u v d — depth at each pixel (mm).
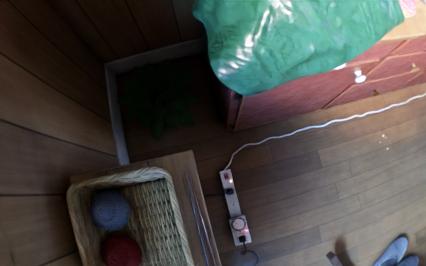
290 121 1263
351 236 1154
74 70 841
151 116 1044
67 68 787
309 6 368
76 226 503
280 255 1145
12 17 491
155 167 524
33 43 588
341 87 836
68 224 584
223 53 417
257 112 898
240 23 405
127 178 552
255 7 384
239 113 849
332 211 1181
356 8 374
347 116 1267
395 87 1095
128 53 1167
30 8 578
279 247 1153
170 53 1255
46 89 633
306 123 1261
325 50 409
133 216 604
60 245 517
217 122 1264
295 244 1154
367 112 1264
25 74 538
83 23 864
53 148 614
